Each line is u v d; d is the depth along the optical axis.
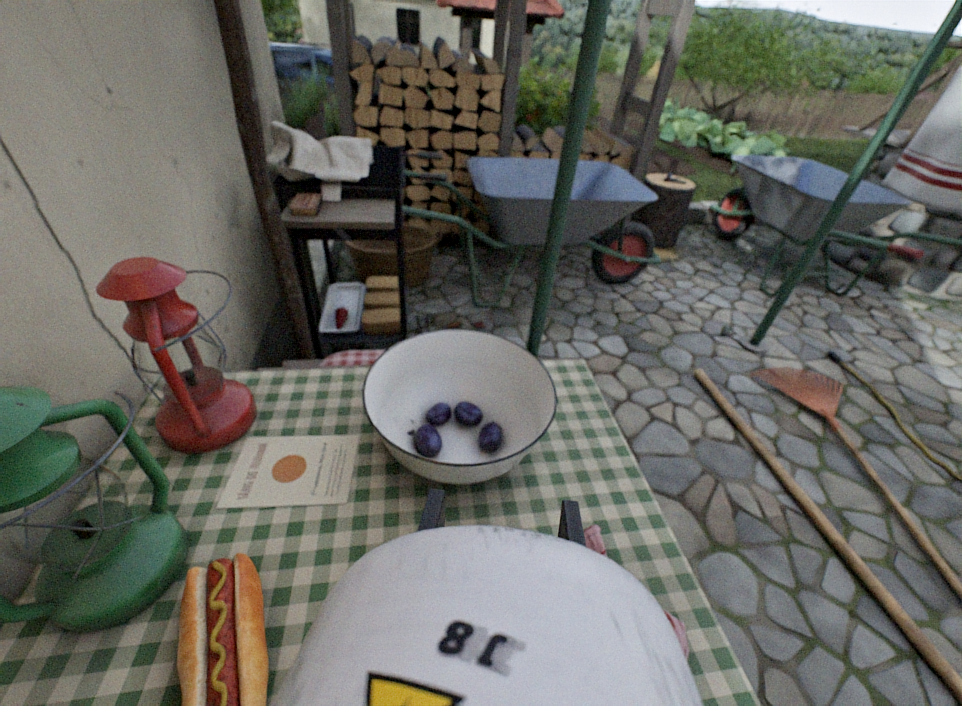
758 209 2.704
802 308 2.527
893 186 1.315
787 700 1.013
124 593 0.384
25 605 0.352
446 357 0.635
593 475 0.566
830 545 1.342
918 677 1.077
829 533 1.338
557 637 0.063
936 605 1.217
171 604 0.411
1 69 0.455
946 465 1.619
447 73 2.141
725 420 1.737
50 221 0.510
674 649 0.073
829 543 1.347
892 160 2.685
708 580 1.223
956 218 2.501
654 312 2.356
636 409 1.743
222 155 0.992
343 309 1.650
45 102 0.509
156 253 0.721
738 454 1.598
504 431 0.596
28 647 0.376
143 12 0.708
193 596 0.376
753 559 1.281
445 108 2.228
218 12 0.752
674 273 2.749
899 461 1.636
